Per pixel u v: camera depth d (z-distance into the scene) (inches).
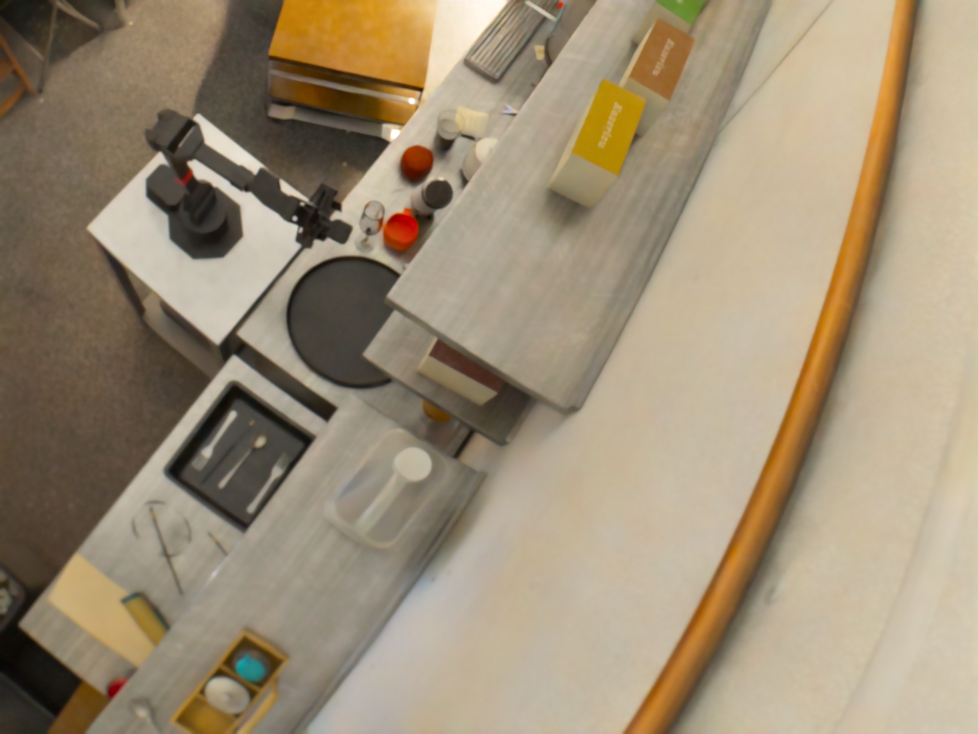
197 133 62.68
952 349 11.79
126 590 51.53
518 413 49.94
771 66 44.99
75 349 92.84
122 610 49.96
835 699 7.29
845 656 8.02
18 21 120.81
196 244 73.50
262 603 38.42
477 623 25.20
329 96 122.47
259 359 74.77
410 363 50.36
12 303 93.23
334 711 30.96
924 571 7.99
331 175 121.47
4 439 80.75
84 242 102.80
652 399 27.59
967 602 6.68
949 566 7.65
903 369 13.05
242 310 71.20
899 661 6.80
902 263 16.01
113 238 71.36
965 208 14.49
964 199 14.76
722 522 15.55
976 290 12.20
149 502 58.02
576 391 38.52
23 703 50.56
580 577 20.53
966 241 13.66
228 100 124.26
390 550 43.13
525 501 33.58
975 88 17.12
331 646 37.66
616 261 44.12
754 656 10.08
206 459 62.38
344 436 47.40
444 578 35.74
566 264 43.26
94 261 101.63
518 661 18.86
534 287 41.94
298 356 70.25
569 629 17.95
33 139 109.47
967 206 14.45
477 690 19.30
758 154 36.34
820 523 11.87
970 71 17.93
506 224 43.87
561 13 88.65
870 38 28.82
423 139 88.70
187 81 124.14
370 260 77.82
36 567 65.88
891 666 6.84
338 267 76.82
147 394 92.65
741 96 49.61
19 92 110.15
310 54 112.97
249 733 27.50
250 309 72.66
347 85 124.55
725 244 32.33
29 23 121.30
